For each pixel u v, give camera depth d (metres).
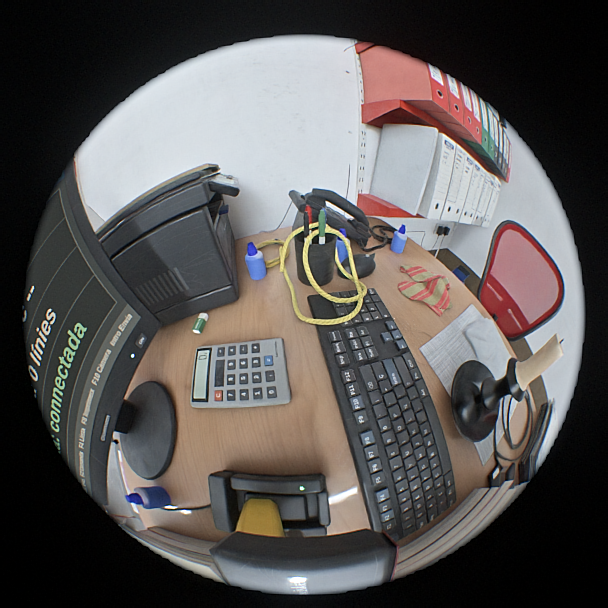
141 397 0.190
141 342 0.158
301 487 0.119
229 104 0.183
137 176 0.223
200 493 0.120
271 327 0.298
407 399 0.187
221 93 0.135
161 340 0.286
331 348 0.244
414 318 0.294
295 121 0.292
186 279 0.250
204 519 0.087
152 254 0.189
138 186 0.251
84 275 0.071
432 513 0.064
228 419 0.201
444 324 0.280
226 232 0.354
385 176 0.437
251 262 0.339
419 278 0.363
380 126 0.316
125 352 0.134
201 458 0.159
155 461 0.126
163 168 0.260
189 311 0.301
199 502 0.108
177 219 0.176
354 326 0.269
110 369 0.109
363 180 0.506
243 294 0.353
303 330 0.291
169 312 0.281
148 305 0.246
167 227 0.174
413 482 0.111
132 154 0.151
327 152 0.404
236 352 0.254
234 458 0.166
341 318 0.261
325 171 0.462
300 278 0.357
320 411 0.209
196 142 0.249
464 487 0.080
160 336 0.292
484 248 0.683
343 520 0.103
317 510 0.110
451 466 0.113
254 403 0.207
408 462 0.132
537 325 0.206
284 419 0.204
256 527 0.053
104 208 0.209
